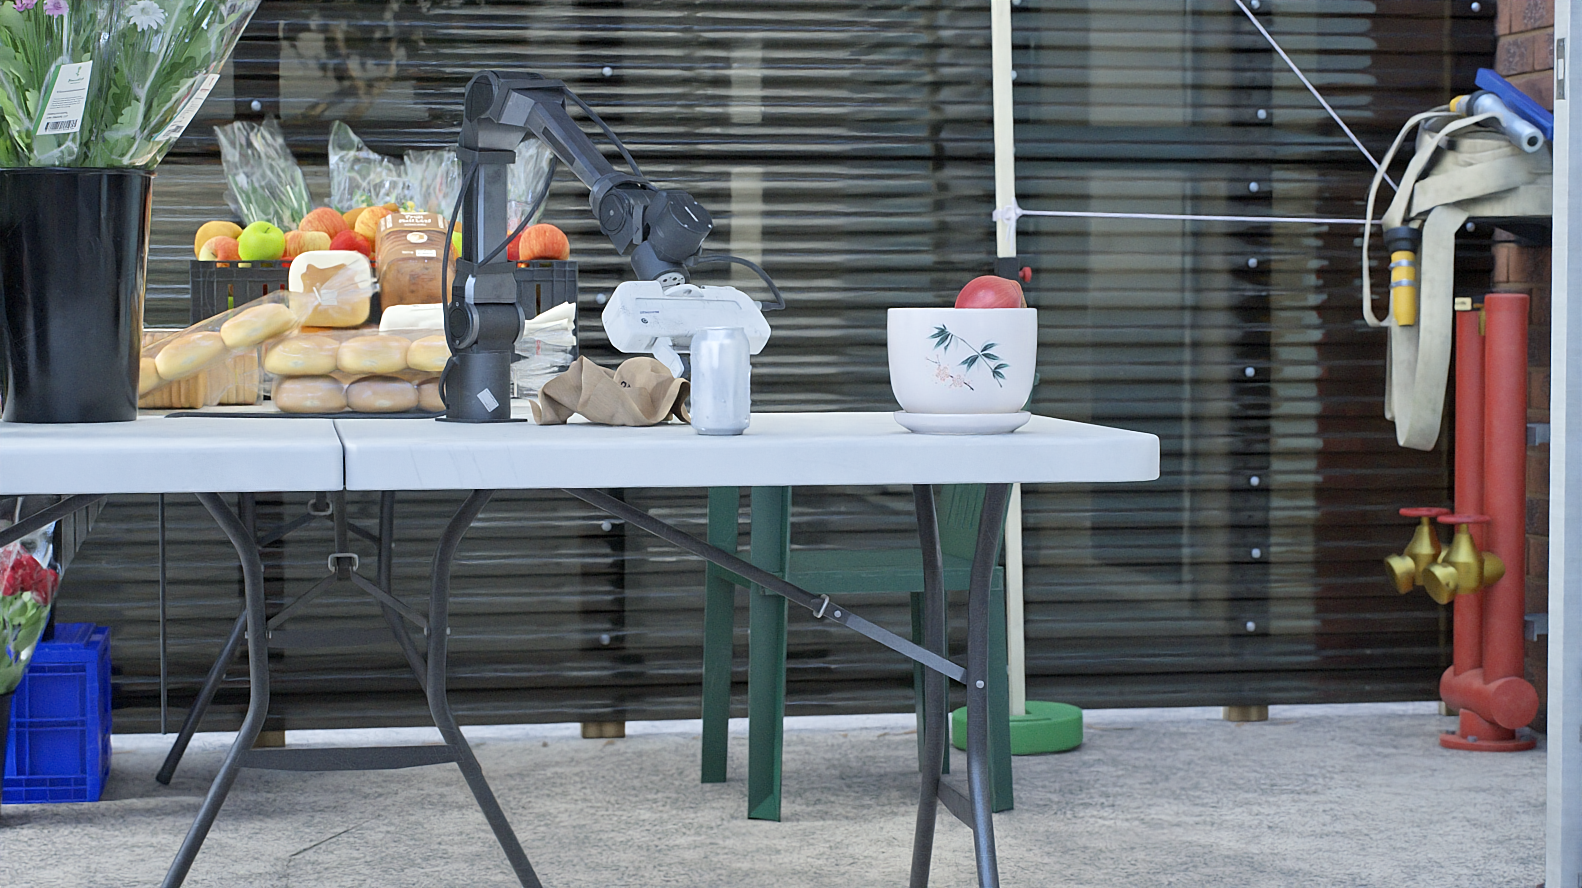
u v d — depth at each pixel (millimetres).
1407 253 6174
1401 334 6151
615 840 5166
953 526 5727
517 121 3801
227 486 3333
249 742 4270
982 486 5603
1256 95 6524
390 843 5141
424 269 4514
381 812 5447
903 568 5433
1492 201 6041
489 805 4330
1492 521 6114
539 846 5111
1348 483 7502
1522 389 6097
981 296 3572
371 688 6305
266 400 4698
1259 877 4832
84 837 5201
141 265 3934
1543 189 6028
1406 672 6690
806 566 5475
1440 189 6067
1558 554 4566
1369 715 6675
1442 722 6565
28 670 5543
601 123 3803
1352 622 7487
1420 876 4839
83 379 3880
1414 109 7060
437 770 5925
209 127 6197
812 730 6459
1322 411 7676
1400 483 7167
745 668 6438
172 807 5503
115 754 6136
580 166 3726
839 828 5279
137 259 3922
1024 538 6482
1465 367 6243
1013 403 3553
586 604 6328
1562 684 4562
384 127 6257
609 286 6306
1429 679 7007
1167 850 5067
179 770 5929
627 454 3400
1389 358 6405
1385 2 7231
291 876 4851
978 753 3735
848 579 5383
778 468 3428
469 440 3425
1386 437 7271
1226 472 6573
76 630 5792
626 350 3551
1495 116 6049
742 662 6436
